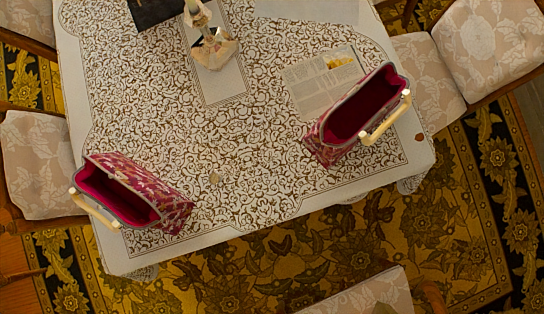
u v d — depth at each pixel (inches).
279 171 39.79
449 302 65.42
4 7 37.07
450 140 69.42
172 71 41.54
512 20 35.63
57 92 72.92
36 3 42.31
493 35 38.92
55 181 36.91
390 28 72.62
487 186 68.06
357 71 40.96
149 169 40.17
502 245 66.47
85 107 41.35
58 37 42.48
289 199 39.38
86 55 42.22
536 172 68.42
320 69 41.09
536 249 66.06
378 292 47.96
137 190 31.68
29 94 73.13
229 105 40.84
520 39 36.11
